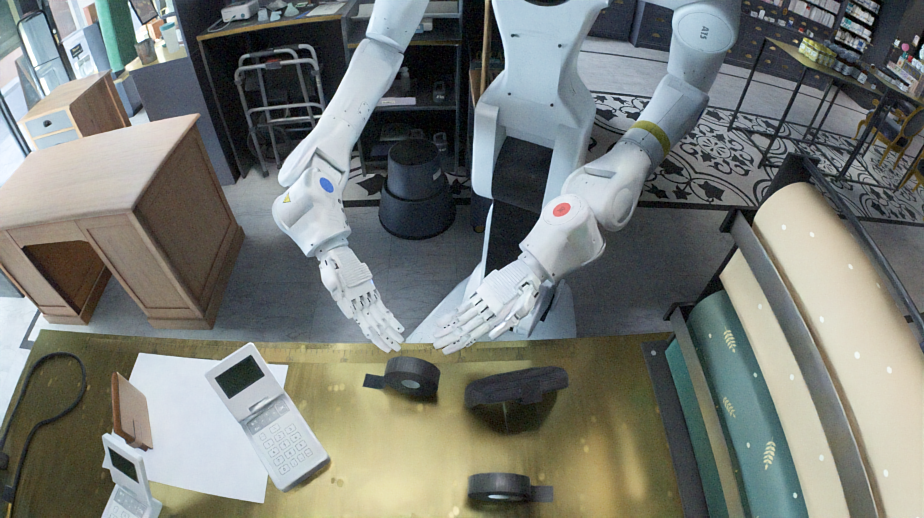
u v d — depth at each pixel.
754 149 3.016
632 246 2.166
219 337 1.719
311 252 0.609
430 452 0.585
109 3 2.367
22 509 0.406
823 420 0.296
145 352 0.658
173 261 1.464
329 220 0.590
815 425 0.321
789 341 0.359
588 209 0.571
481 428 0.612
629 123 3.073
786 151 3.078
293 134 2.706
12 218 1.121
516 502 0.537
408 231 2.095
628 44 4.490
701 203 2.451
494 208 0.873
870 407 0.250
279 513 0.507
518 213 0.854
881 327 0.264
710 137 3.057
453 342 0.592
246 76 2.155
